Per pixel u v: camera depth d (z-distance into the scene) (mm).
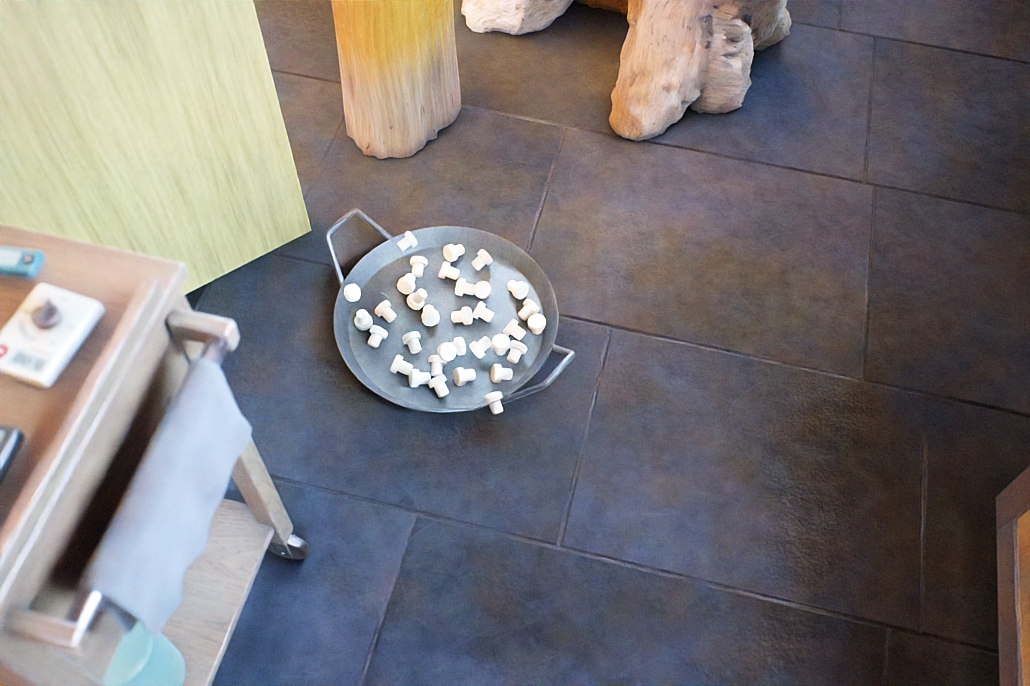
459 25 2180
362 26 1686
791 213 1895
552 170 1951
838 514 1554
